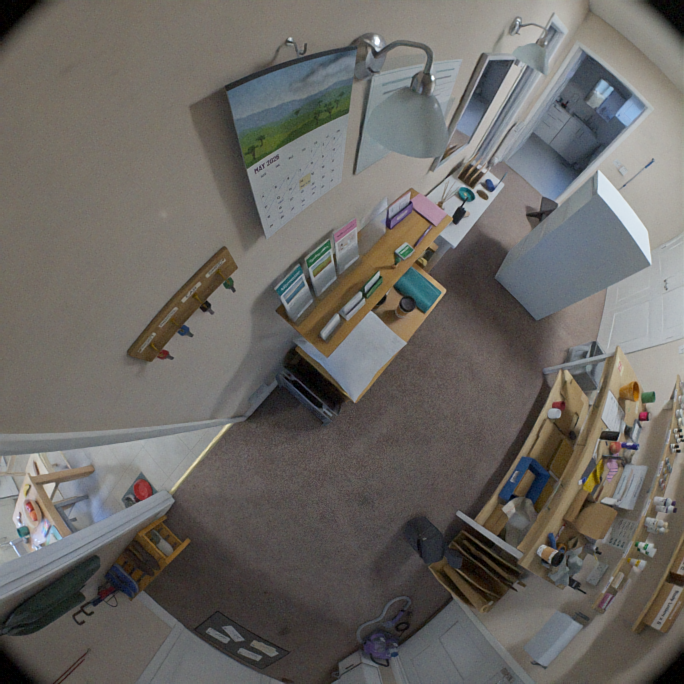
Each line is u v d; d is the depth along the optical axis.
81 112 0.100
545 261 1.643
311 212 0.628
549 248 1.531
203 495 1.623
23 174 0.087
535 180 2.723
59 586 0.369
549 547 0.857
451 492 1.777
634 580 0.450
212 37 0.133
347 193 0.695
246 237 0.496
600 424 1.083
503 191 2.543
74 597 0.516
